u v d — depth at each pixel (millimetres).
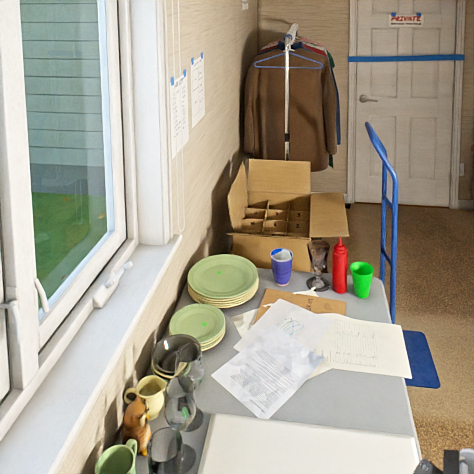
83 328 1165
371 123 3925
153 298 1454
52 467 828
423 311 2657
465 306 2696
